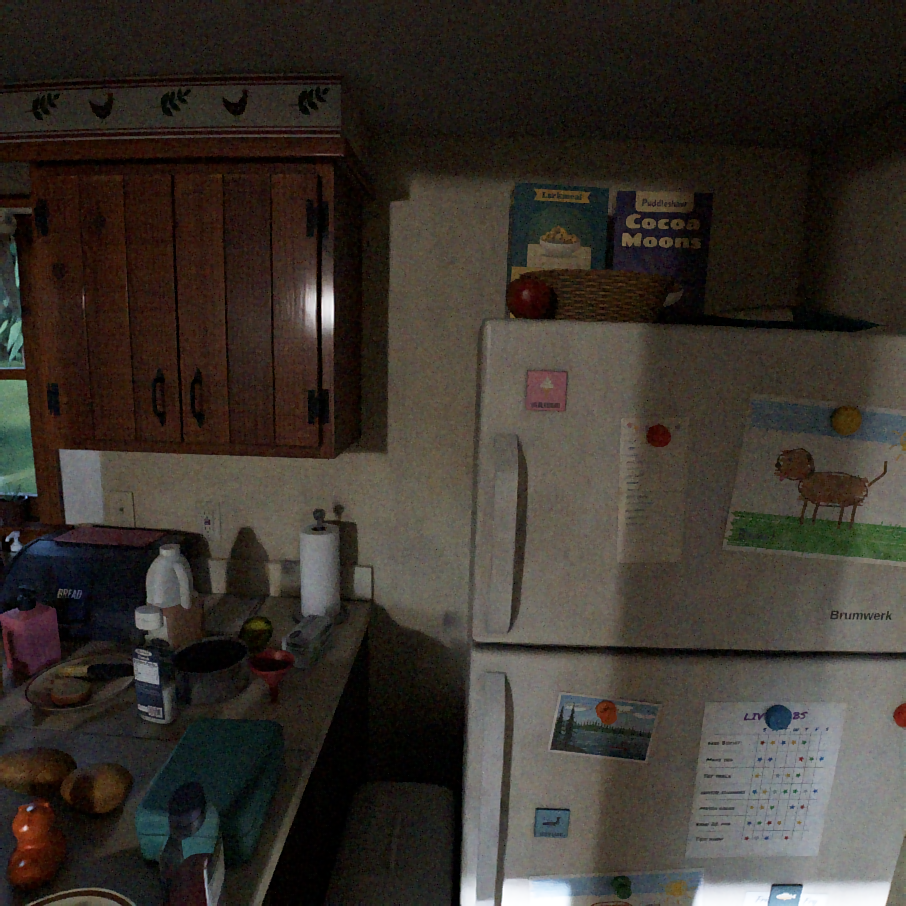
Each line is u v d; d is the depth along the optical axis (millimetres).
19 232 1457
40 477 1573
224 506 1589
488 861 826
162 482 1583
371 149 1414
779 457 761
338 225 1193
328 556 1440
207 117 1095
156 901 698
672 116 1230
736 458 764
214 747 872
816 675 816
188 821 603
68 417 1223
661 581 797
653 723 835
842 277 1255
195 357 1192
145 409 1214
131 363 1199
